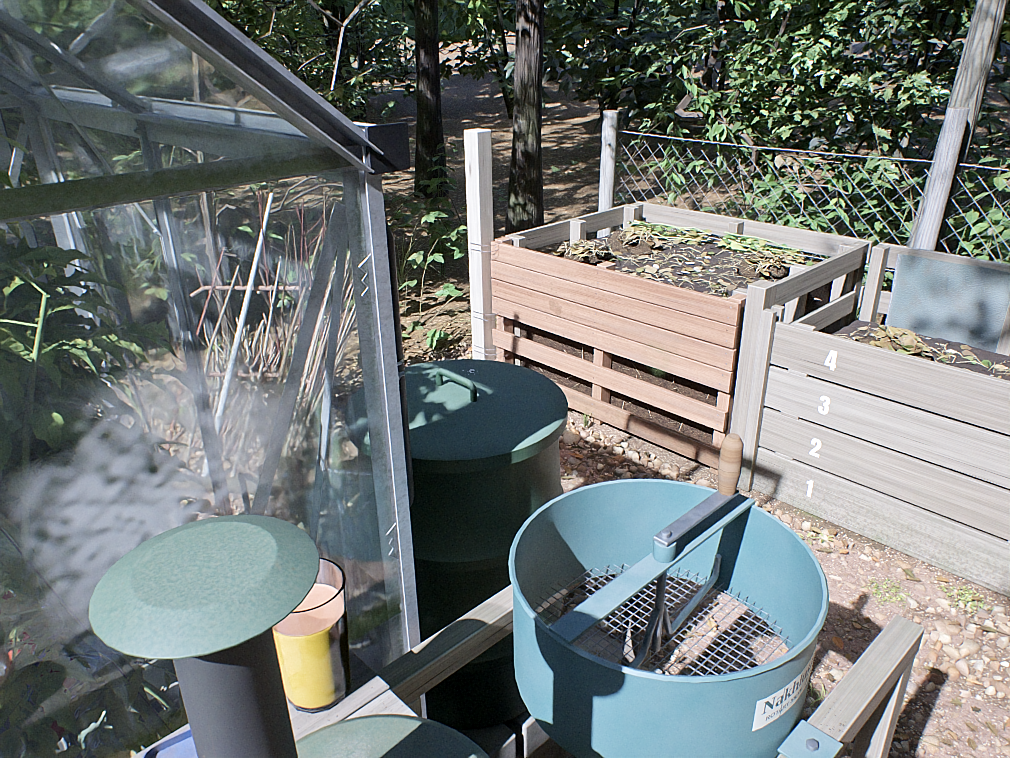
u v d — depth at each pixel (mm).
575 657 846
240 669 446
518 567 1030
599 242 3508
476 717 1412
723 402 2617
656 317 2689
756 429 2531
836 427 2354
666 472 2773
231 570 433
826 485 2440
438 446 1178
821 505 2476
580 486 2687
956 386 2063
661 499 1149
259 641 452
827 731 910
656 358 2745
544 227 3377
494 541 1248
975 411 2048
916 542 2280
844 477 2386
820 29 3723
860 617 2071
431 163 6943
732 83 3558
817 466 2443
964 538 2173
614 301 2806
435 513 1218
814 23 3462
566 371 3105
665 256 3262
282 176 780
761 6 3716
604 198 4088
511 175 5456
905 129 3858
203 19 675
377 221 858
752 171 3893
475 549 1244
